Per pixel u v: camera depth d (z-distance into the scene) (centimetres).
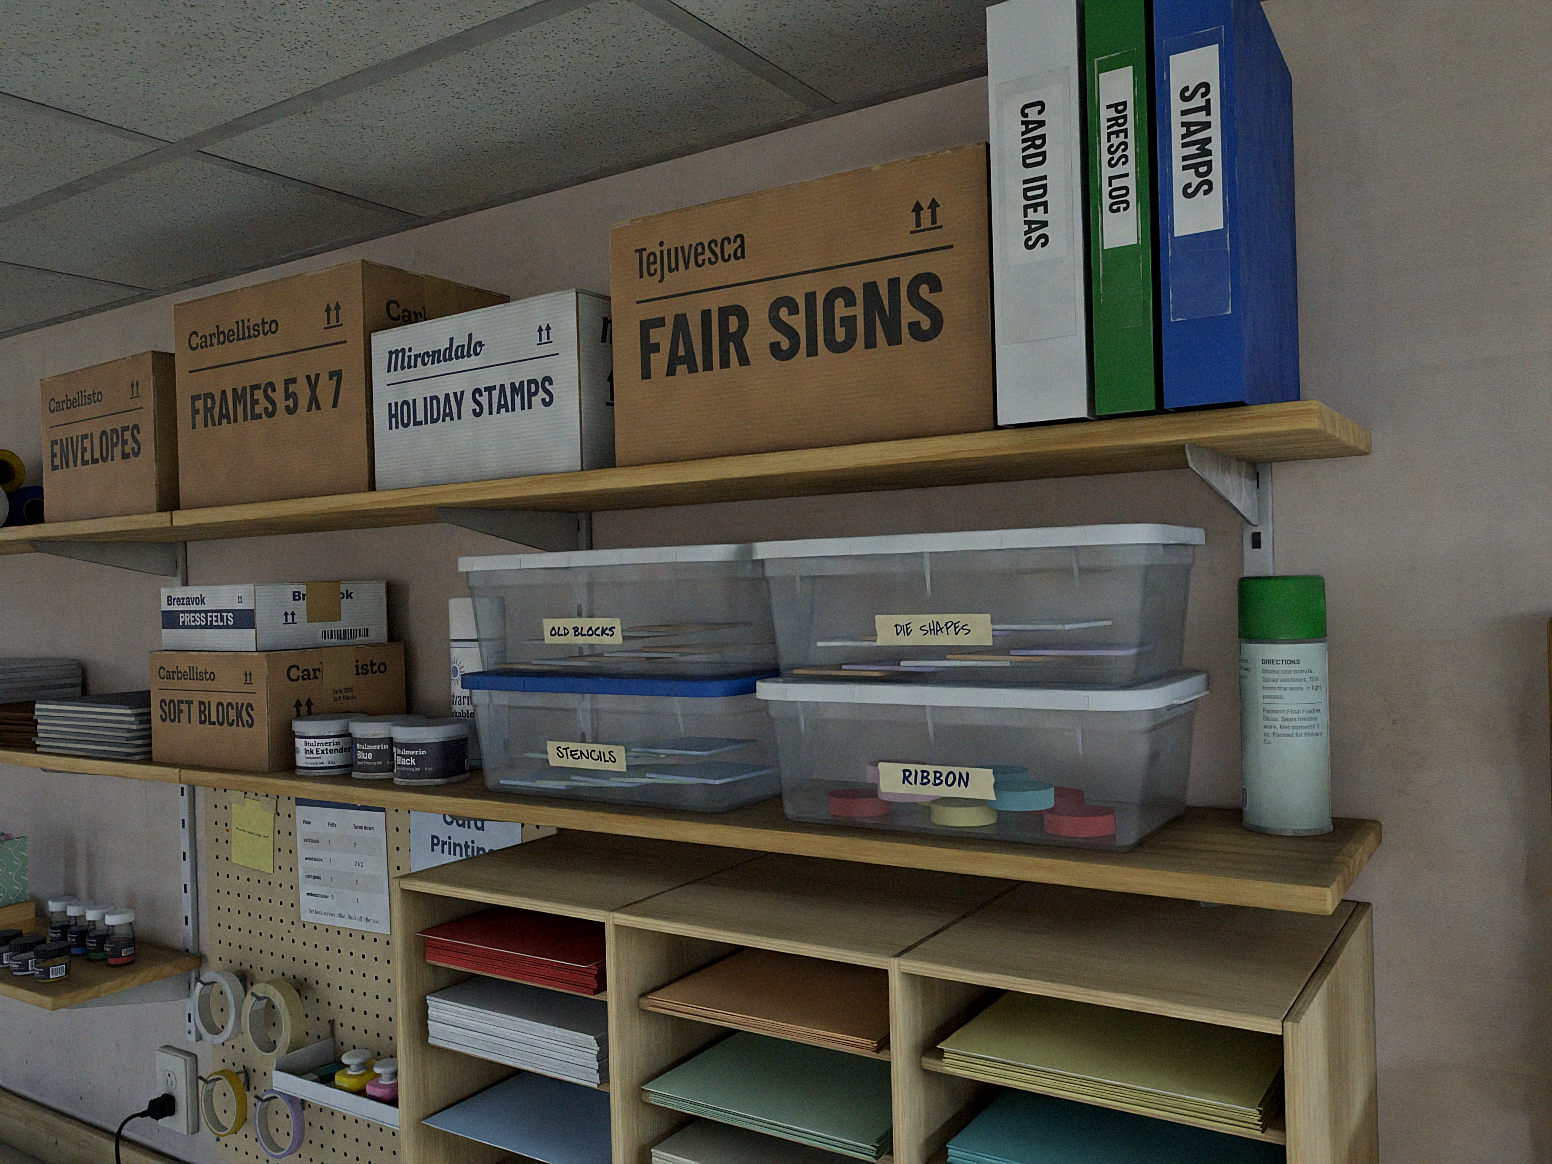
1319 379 101.0
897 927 96.2
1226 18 77.8
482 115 122.6
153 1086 197.7
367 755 135.2
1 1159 213.0
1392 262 97.9
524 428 116.8
